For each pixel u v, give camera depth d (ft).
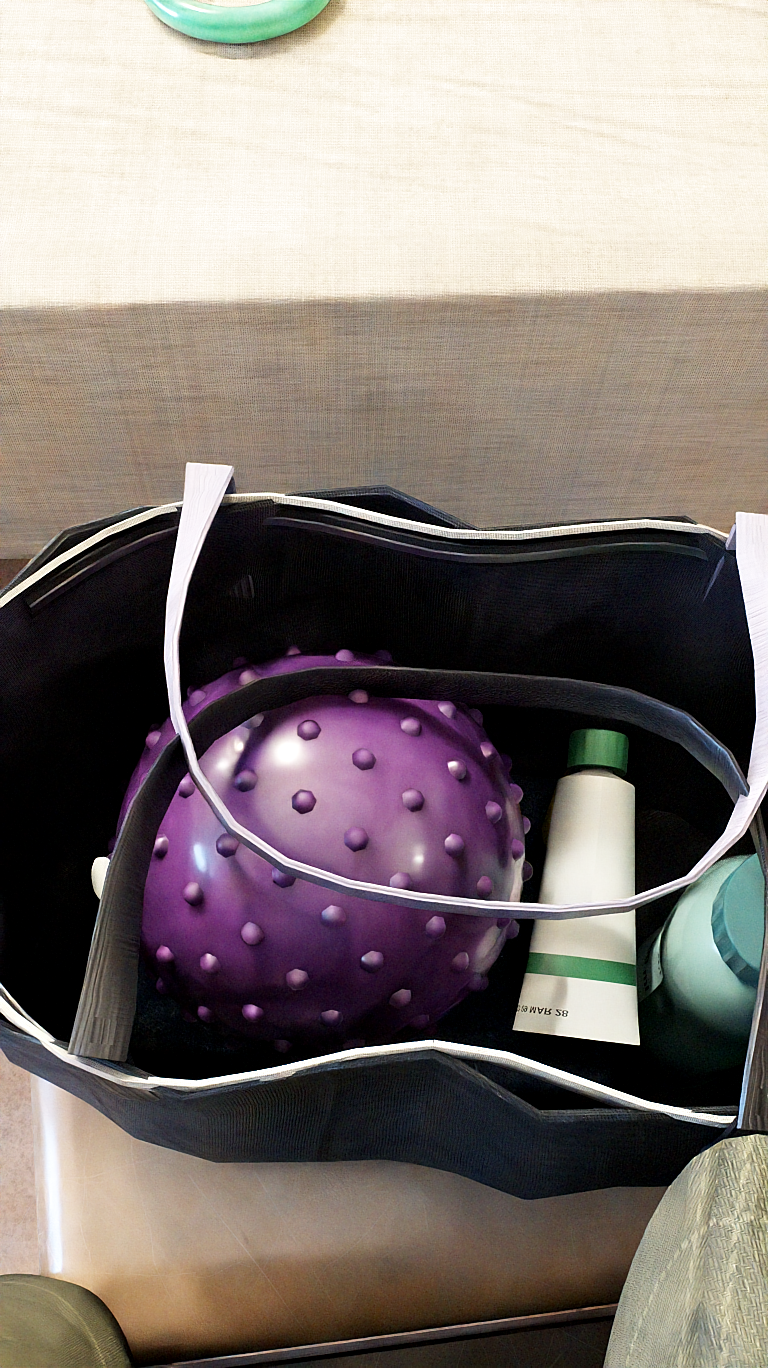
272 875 1.446
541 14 1.703
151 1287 1.984
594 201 1.563
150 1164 2.052
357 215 1.552
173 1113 1.521
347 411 1.719
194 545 1.470
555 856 1.749
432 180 1.580
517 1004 1.896
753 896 1.504
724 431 1.790
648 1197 2.034
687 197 1.566
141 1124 1.654
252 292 1.510
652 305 1.544
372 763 1.480
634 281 1.517
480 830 1.535
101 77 1.655
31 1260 3.375
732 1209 0.847
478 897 1.529
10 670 1.573
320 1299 1.984
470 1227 2.017
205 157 1.597
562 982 1.711
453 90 1.645
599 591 1.726
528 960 1.731
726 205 1.559
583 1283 2.004
